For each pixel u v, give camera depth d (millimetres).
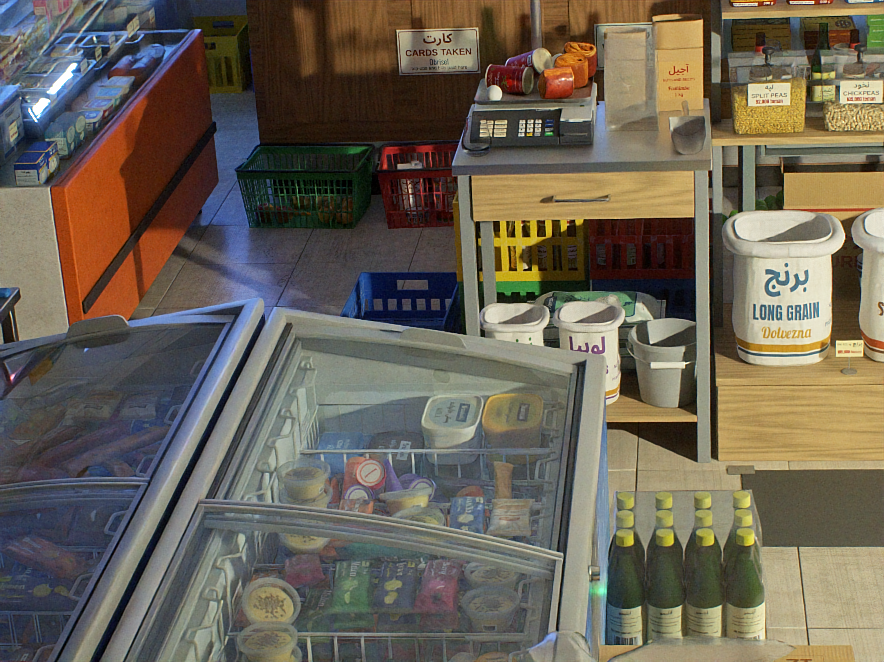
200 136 7307
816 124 5489
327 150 7523
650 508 5200
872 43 7314
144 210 6542
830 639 4567
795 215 5415
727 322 5664
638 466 5425
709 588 3508
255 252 7151
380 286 6459
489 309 5492
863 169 7421
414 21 7349
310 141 7577
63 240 5784
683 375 5378
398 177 7199
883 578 4804
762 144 5412
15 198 5749
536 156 5175
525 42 7335
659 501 3621
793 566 4881
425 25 7351
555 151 5205
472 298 5307
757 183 7485
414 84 7448
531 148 5240
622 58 5452
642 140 5248
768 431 5374
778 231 5434
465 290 5300
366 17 7363
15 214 5769
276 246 7196
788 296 5257
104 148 6101
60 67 6905
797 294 5254
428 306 6463
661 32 5397
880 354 5321
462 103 7450
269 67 7476
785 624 4637
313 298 6706
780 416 5354
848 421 5338
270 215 7357
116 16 9361
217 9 9407
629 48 5436
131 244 6340
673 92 5458
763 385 5309
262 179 7919
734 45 7363
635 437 5589
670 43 5407
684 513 5164
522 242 6004
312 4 7366
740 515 3543
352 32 7390
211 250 7197
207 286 6866
